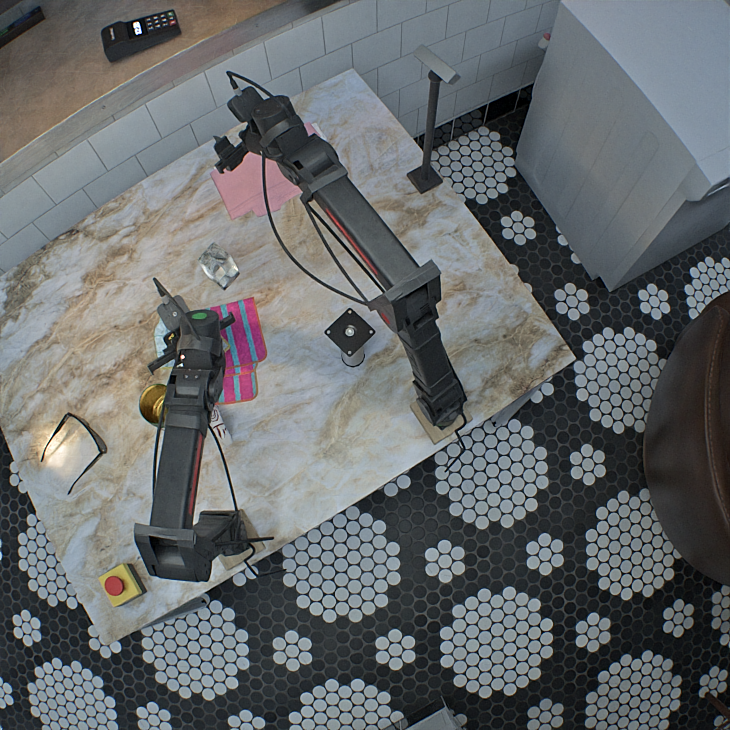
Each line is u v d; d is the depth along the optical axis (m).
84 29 1.274
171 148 1.580
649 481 1.864
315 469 1.322
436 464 2.094
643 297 2.218
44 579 2.013
